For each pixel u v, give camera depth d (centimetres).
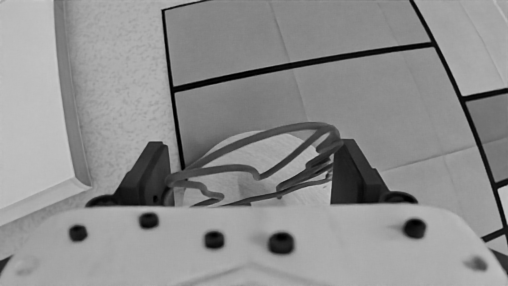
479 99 24.3
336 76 25.0
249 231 7.0
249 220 7.4
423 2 27.5
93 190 22.7
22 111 21.8
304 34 26.3
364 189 11.3
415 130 23.5
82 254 6.3
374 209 7.7
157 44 26.5
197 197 19.2
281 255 6.3
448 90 24.6
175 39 26.4
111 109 24.7
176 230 7.0
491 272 5.7
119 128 24.2
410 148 23.1
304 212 7.6
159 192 13.2
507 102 24.2
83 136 24.1
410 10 27.1
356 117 23.9
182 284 5.8
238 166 11.8
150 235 6.9
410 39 26.1
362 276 5.8
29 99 22.1
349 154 13.2
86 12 28.0
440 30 26.5
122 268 6.0
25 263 6.1
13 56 23.5
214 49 26.0
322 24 26.6
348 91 24.6
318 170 16.5
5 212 20.3
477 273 5.7
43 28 24.2
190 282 5.8
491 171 22.4
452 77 24.9
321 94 24.6
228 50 25.9
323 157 14.4
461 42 26.1
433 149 23.1
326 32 26.3
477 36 26.3
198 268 6.0
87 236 6.8
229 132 23.8
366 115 24.0
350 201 12.3
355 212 7.6
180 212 7.6
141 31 27.0
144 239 6.8
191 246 6.6
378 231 6.9
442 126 23.6
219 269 6.0
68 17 28.0
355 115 24.0
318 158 14.4
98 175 23.1
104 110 24.7
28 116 21.6
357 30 26.4
